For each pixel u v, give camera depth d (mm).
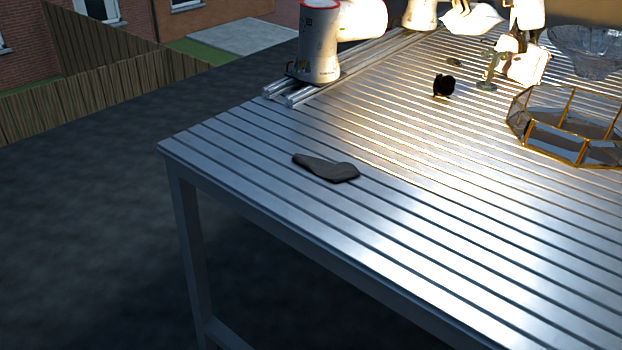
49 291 1748
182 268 1875
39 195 2239
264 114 1164
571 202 900
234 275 1855
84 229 2047
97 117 2938
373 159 1003
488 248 779
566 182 959
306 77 1258
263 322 1670
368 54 1579
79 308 1688
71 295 1736
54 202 2198
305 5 1169
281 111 1182
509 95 1331
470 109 1240
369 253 756
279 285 1821
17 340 1566
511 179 960
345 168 964
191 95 3275
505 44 1427
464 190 919
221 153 998
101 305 1703
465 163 1005
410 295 694
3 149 2573
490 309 668
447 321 662
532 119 1040
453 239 793
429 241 787
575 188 947
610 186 953
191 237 1175
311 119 1151
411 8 1722
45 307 1685
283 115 1174
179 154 987
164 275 1839
